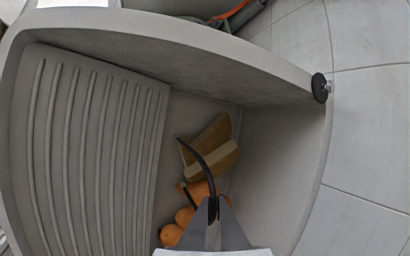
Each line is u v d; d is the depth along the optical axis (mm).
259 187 345
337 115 218
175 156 426
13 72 106
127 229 291
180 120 423
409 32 61
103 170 244
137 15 130
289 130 292
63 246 171
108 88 229
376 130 144
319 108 229
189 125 431
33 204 139
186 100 424
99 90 222
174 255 69
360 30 157
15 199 117
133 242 302
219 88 308
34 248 125
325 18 230
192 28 147
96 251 228
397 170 100
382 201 111
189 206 419
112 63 232
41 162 158
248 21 549
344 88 205
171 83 333
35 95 140
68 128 186
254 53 168
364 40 154
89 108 209
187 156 405
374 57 141
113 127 252
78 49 171
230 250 85
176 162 428
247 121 440
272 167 320
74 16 110
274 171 312
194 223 128
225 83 264
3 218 86
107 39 144
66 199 186
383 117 133
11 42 85
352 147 183
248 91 286
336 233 166
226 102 453
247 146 421
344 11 180
